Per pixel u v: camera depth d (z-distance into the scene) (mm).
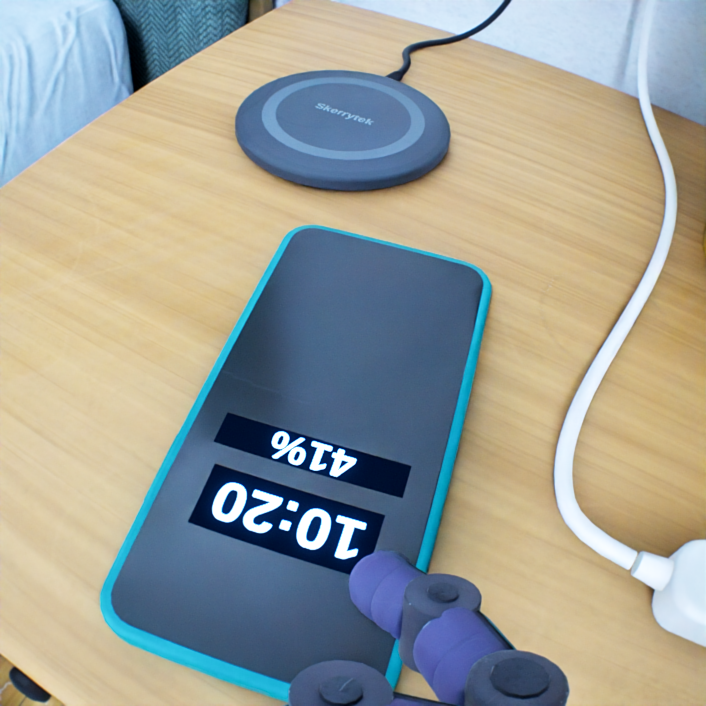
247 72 321
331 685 67
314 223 247
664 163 290
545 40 363
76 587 155
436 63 341
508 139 295
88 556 161
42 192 252
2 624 146
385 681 69
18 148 326
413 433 180
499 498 180
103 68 357
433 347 200
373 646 143
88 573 158
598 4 330
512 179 275
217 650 140
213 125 287
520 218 258
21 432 182
